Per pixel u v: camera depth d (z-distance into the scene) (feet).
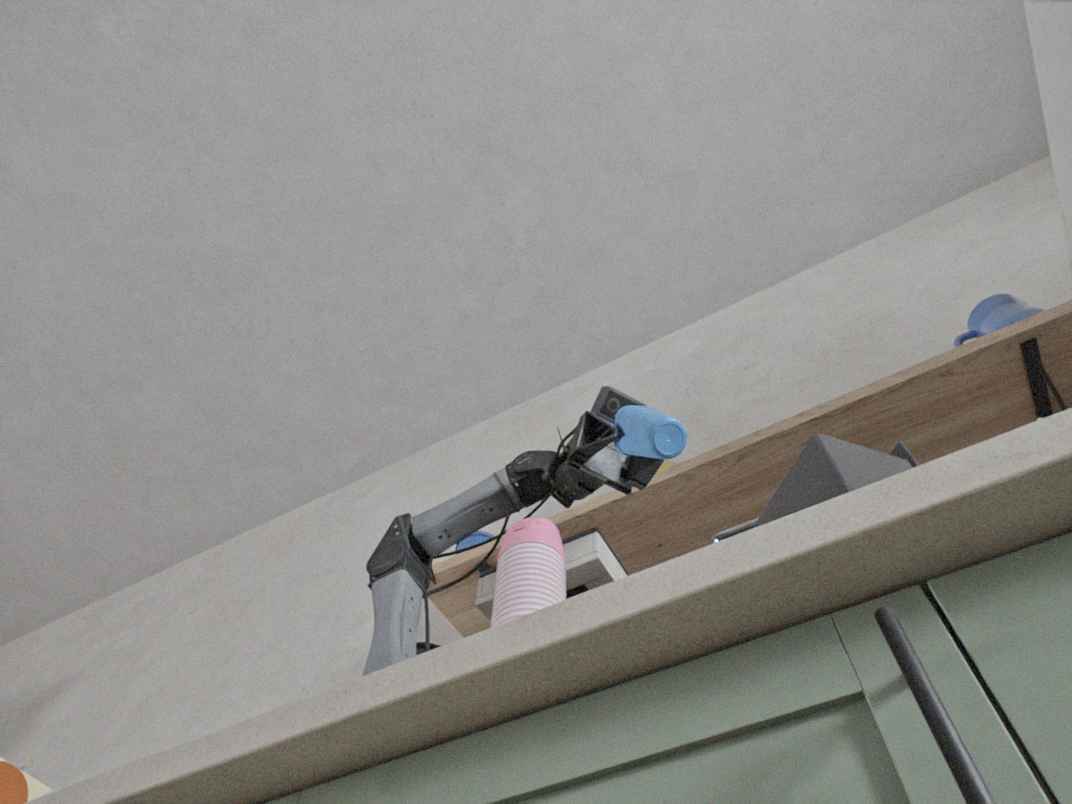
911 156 6.242
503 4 5.675
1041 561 1.461
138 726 6.372
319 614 6.330
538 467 3.453
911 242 6.244
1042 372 3.732
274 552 7.785
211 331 7.221
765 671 1.580
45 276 6.934
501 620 2.054
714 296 6.951
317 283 6.934
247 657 6.368
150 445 7.973
